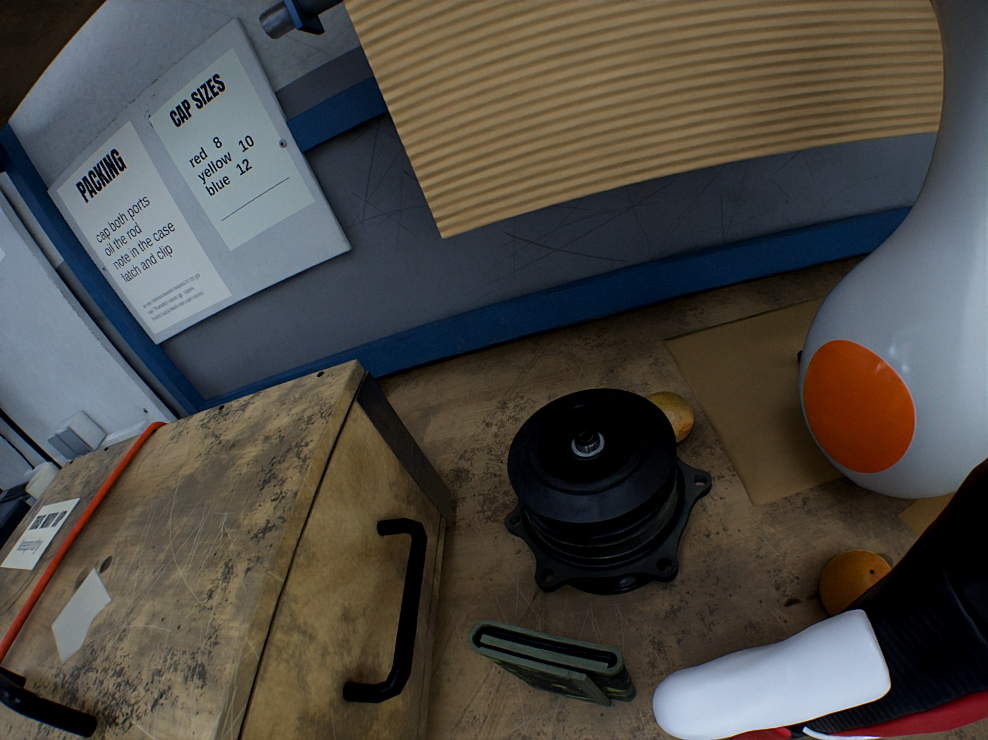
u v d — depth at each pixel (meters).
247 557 0.158
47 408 0.639
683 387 0.401
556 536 0.241
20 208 0.395
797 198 0.436
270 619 0.141
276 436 0.228
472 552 0.335
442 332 0.526
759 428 0.331
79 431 0.619
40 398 0.619
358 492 0.232
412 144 0.213
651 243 0.488
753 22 0.161
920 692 0.060
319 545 0.185
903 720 0.066
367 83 0.350
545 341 0.542
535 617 0.275
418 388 0.554
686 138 0.208
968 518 0.059
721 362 0.407
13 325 0.497
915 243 0.155
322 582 0.179
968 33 0.084
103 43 0.288
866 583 0.182
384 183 0.440
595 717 0.210
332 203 0.452
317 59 0.345
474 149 0.216
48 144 0.348
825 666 0.080
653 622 0.245
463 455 0.429
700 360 0.421
